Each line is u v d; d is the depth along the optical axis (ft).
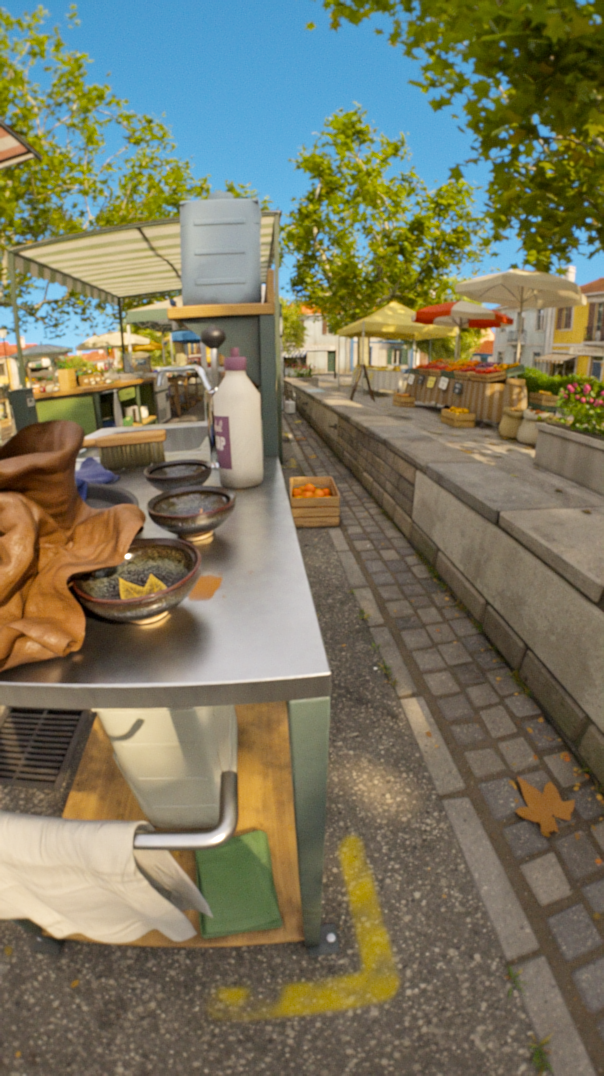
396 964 1.656
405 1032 1.264
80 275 13.183
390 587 5.863
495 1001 1.351
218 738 2.027
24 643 0.686
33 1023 1.072
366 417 11.218
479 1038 1.165
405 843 2.449
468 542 5.124
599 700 2.787
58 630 0.701
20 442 0.914
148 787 2.014
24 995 1.210
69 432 0.931
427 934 1.816
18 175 19.086
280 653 0.804
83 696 0.698
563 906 1.831
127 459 2.189
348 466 12.092
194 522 1.189
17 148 3.963
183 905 1.000
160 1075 0.984
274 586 1.049
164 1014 1.320
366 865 2.308
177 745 1.871
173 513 1.381
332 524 7.904
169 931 0.831
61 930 0.832
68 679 0.699
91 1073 0.905
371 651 4.540
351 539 7.475
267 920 1.699
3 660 0.709
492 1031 1.187
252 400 1.697
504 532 4.333
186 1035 1.224
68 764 2.940
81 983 1.386
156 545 1.016
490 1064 1.011
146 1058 1.059
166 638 0.839
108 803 2.369
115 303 18.484
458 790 2.852
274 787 2.615
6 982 1.244
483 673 4.143
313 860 1.118
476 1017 1.284
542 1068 0.908
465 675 4.107
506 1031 1.169
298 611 0.944
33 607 0.778
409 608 5.336
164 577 0.988
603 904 1.751
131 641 0.823
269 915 1.727
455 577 5.526
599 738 2.733
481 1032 1.195
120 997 1.364
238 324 2.136
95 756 2.734
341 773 3.059
